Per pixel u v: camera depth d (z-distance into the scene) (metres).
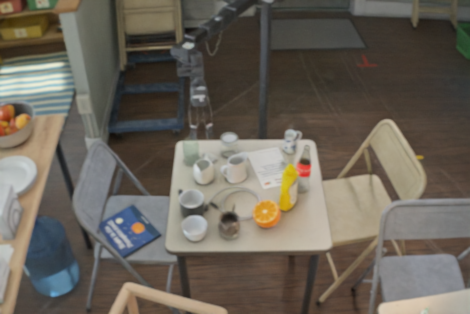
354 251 2.662
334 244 2.174
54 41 4.382
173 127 3.221
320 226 1.848
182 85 3.588
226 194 1.973
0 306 1.445
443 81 3.863
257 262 2.625
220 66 4.005
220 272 2.583
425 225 1.902
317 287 2.503
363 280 2.354
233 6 2.108
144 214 2.303
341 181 2.440
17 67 4.095
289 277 2.552
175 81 3.858
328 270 2.577
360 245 2.690
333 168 3.134
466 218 1.891
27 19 4.449
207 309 1.600
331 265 2.398
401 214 1.891
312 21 4.563
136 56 3.909
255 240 1.806
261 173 2.055
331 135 3.367
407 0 4.593
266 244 1.792
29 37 4.330
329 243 1.789
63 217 2.862
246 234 1.827
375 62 4.052
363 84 3.812
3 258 1.487
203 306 1.609
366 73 3.927
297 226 1.850
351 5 4.698
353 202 2.338
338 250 2.670
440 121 3.478
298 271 2.578
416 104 3.626
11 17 4.424
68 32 2.650
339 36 4.354
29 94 3.782
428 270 2.039
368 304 2.416
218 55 4.130
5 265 1.497
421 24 4.597
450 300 1.587
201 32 1.951
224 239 1.812
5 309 1.438
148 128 3.216
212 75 3.910
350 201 2.343
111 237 2.192
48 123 2.110
